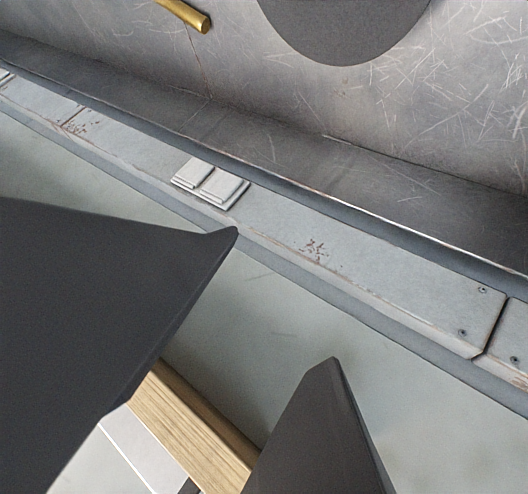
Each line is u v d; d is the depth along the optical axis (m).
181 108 0.527
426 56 0.279
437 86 0.293
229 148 0.453
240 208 0.399
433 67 0.283
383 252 0.331
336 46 0.295
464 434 0.254
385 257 0.327
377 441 0.262
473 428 0.255
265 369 0.307
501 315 0.281
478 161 0.326
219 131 0.477
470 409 0.262
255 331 0.329
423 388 0.275
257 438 0.279
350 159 0.398
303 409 0.092
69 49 0.715
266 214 0.386
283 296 0.343
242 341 0.326
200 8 0.392
